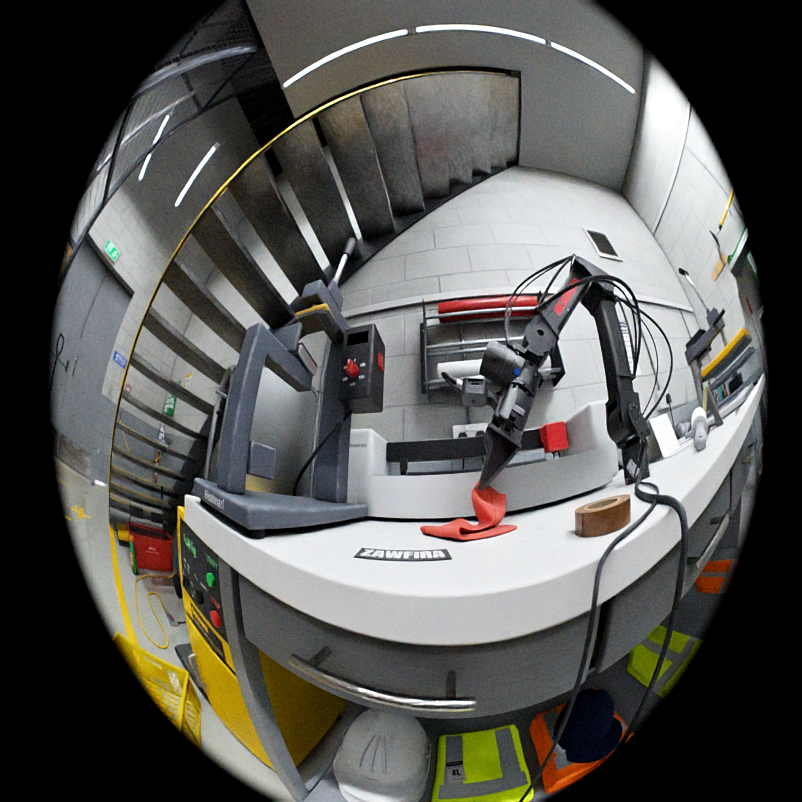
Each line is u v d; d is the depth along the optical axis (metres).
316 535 0.217
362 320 1.168
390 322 1.120
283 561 0.120
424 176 1.320
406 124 0.881
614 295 0.307
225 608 0.145
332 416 0.429
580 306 0.915
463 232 1.264
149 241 1.093
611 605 0.086
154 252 1.260
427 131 1.023
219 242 0.693
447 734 0.216
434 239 1.288
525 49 0.499
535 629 0.074
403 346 1.053
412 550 0.189
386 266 1.283
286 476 0.505
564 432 0.491
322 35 0.483
